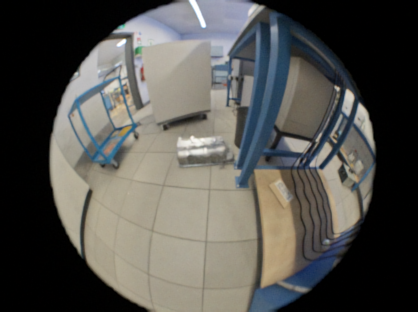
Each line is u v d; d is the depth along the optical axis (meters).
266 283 0.117
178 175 0.646
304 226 0.245
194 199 0.541
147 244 0.336
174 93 0.760
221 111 1.340
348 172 0.380
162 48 0.378
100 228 0.280
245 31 0.171
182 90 0.774
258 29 0.098
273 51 0.118
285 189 0.376
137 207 0.474
